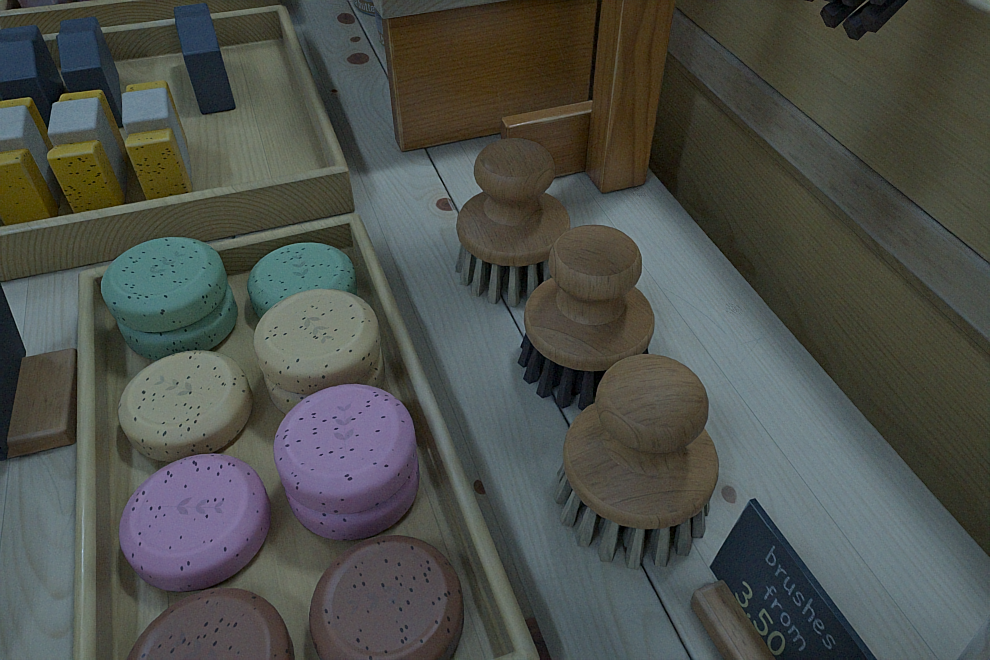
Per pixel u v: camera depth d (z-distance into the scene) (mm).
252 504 343
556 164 559
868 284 445
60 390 411
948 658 326
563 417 414
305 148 582
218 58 589
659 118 626
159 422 374
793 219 495
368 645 299
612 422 315
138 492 347
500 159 434
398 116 569
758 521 308
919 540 363
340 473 325
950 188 355
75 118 502
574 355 392
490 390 427
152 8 709
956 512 425
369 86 663
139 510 341
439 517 363
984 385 387
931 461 433
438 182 565
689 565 354
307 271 451
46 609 342
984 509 406
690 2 515
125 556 331
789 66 438
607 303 392
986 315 353
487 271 485
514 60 570
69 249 489
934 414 422
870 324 451
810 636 292
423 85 559
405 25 525
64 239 483
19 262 484
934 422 423
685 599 343
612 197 551
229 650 298
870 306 448
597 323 396
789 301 519
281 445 337
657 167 648
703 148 574
